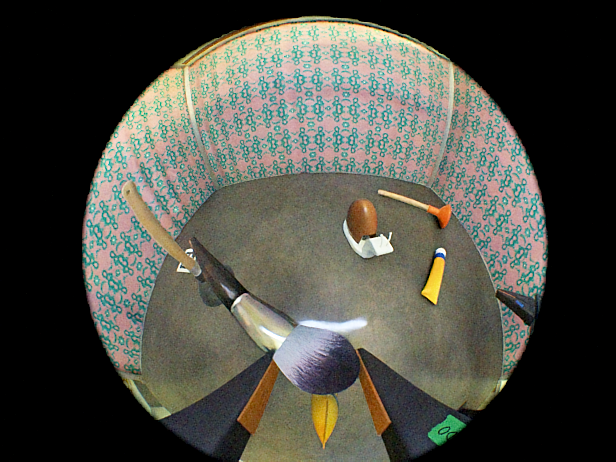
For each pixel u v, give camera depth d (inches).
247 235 14.87
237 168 23.61
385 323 8.42
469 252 11.32
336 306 9.67
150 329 5.92
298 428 3.31
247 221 16.53
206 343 7.27
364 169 24.20
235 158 21.56
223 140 17.73
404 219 15.54
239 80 7.18
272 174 25.98
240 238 14.65
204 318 8.71
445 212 12.35
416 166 20.74
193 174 17.83
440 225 14.16
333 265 11.92
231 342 7.74
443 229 14.32
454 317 7.11
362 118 15.31
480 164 6.77
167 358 4.71
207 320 8.64
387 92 9.59
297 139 20.00
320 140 20.12
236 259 12.78
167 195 12.67
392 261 11.77
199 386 4.24
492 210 7.14
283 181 23.51
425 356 5.92
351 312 9.29
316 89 11.42
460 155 10.68
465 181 12.10
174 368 4.34
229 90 8.50
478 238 11.31
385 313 8.91
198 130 13.45
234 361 6.76
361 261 12.01
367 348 7.45
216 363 6.31
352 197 18.72
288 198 19.23
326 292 10.43
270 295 10.41
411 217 15.83
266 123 16.59
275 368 2.21
